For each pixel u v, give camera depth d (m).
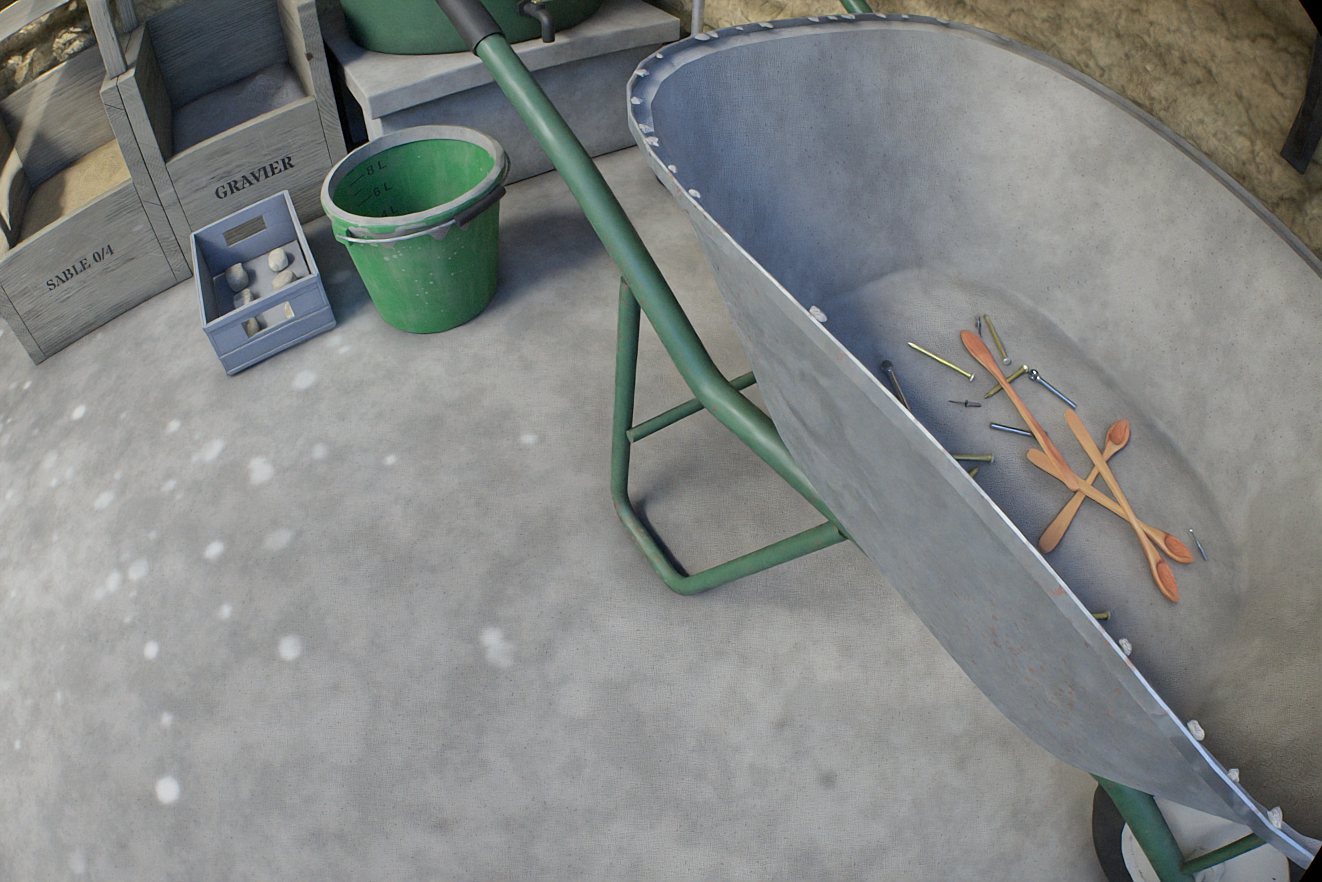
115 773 0.652
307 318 1.055
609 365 1.062
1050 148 0.641
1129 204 0.594
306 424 0.989
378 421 0.994
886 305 0.713
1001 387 0.644
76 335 1.100
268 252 1.239
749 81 0.562
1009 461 0.595
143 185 1.004
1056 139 0.632
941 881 0.627
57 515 0.874
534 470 0.950
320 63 1.058
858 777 0.710
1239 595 0.496
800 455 0.544
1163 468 0.591
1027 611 0.297
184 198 1.079
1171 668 0.462
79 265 1.013
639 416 1.006
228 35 1.240
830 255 0.682
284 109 1.090
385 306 1.055
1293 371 0.467
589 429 0.991
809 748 0.733
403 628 0.812
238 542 0.869
